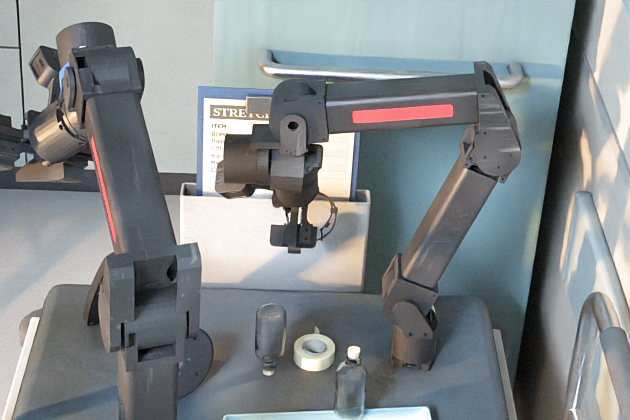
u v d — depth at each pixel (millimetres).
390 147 2082
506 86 1979
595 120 2047
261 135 1672
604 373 1826
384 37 1989
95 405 1714
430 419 1722
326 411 1716
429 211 1757
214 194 1942
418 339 1808
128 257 1233
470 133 1714
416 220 2152
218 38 1968
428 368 1833
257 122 1891
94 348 1809
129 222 1260
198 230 1943
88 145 1467
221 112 1879
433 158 2098
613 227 1910
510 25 1996
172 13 3164
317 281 2004
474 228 2168
